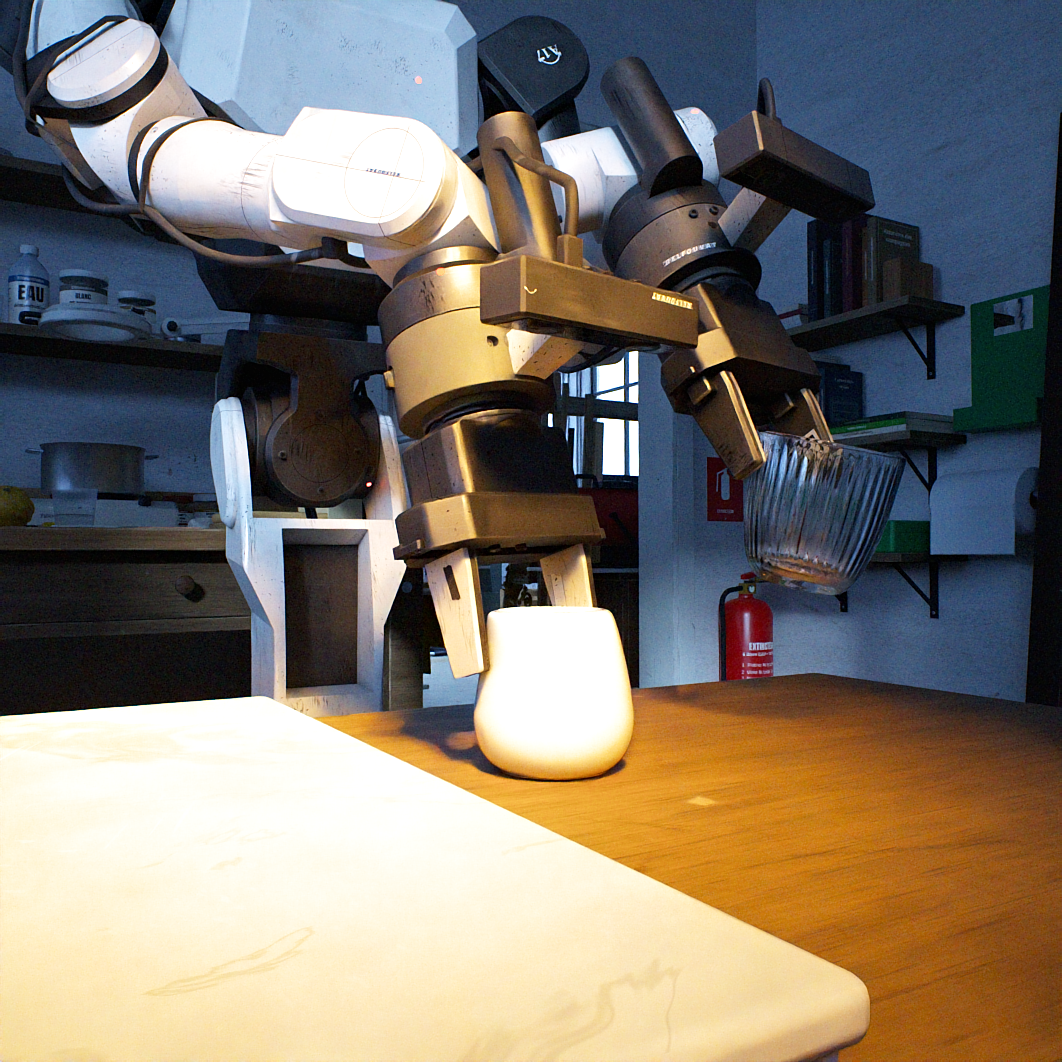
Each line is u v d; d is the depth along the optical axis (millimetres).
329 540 913
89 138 609
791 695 718
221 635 2181
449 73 852
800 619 2873
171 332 1712
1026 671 2246
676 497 2842
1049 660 2004
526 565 3623
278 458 890
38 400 2003
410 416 496
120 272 2089
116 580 1447
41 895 184
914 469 2432
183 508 2113
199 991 144
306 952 158
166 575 1483
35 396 2001
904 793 424
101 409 2064
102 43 605
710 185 618
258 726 365
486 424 478
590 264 735
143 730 357
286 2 781
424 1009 138
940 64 2467
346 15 803
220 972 150
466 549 458
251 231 580
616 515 3109
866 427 2401
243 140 568
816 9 2841
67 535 1377
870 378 2653
